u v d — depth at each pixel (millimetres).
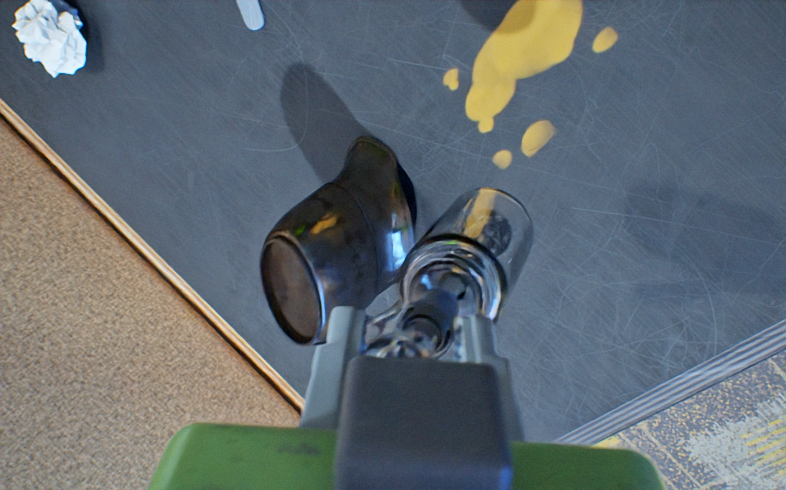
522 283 547
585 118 459
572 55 444
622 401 557
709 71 411
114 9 609
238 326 748
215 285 732
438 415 149
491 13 455
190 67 600
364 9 496
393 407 151
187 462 165
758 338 512
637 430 1575
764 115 409
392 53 503
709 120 424
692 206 455
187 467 163
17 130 1318
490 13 455
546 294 542
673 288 489
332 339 242
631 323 519
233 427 177
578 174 481
